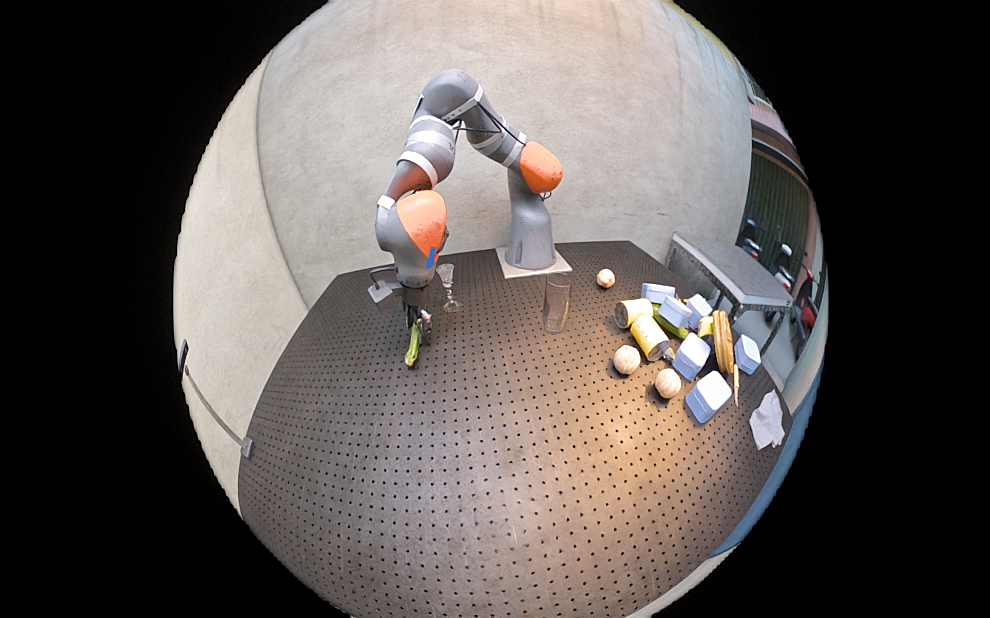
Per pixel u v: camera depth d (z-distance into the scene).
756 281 0.661
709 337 0.442
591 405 0.417
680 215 1.165
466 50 0.569
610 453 0.328
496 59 0.613
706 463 0.245
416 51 0.528
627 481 0.278
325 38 0.288
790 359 0.901
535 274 0.848
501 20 0.483
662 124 0.807
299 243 0.886
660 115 0.774
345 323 0.662
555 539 0.222
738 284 0.640
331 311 0.722
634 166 0.960
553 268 0.872
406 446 0.358
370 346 0.576
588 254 0.998
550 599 0.132
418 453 0.349
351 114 0.625
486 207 1.013
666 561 0.124
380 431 0.378
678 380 0.365
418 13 0.390
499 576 0.176
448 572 0.177
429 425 0.398
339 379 0.475
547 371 0.499
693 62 0.472
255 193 0.578
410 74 0.592
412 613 0.090
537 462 0.335
